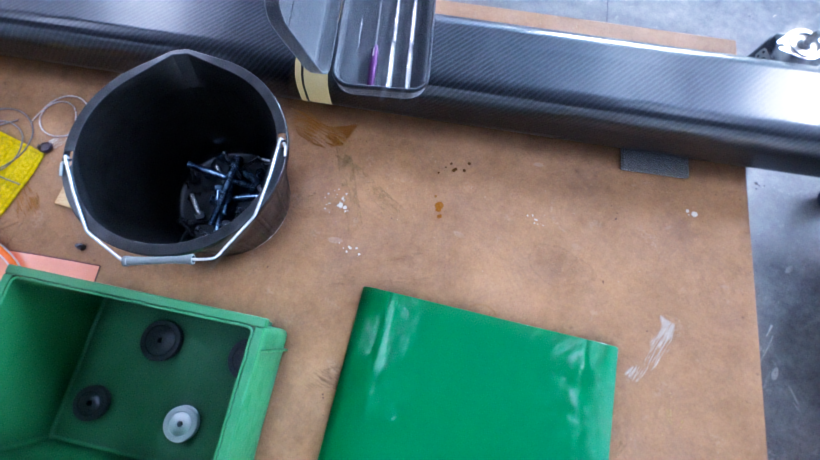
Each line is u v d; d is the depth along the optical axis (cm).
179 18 84.6
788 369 166.8
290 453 75.7
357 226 87.8
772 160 82.9
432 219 88.3
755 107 79.1
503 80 80.7
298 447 75.9
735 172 91.6
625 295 83.9
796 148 79.2
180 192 87.9
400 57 81.5
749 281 84.8
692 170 91.7
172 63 69.3
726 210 89.1
